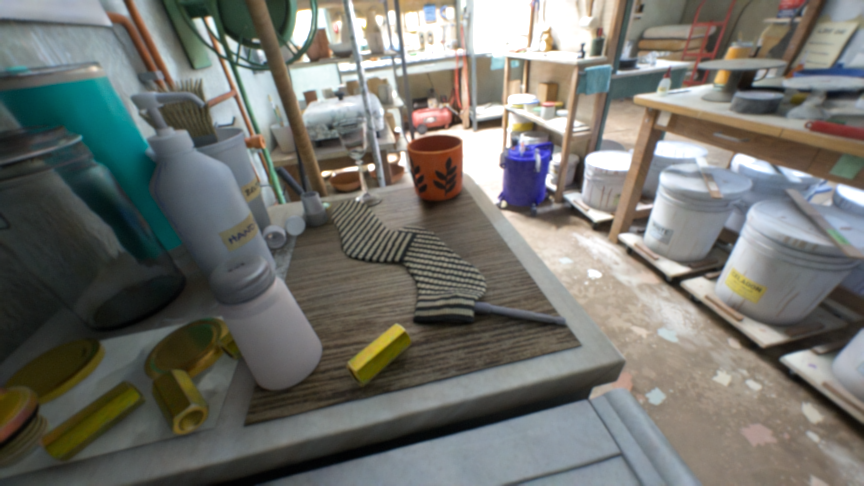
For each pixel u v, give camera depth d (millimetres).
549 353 260
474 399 237
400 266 374
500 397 242
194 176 293
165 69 618
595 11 1818
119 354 305
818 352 1047
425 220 457
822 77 985
